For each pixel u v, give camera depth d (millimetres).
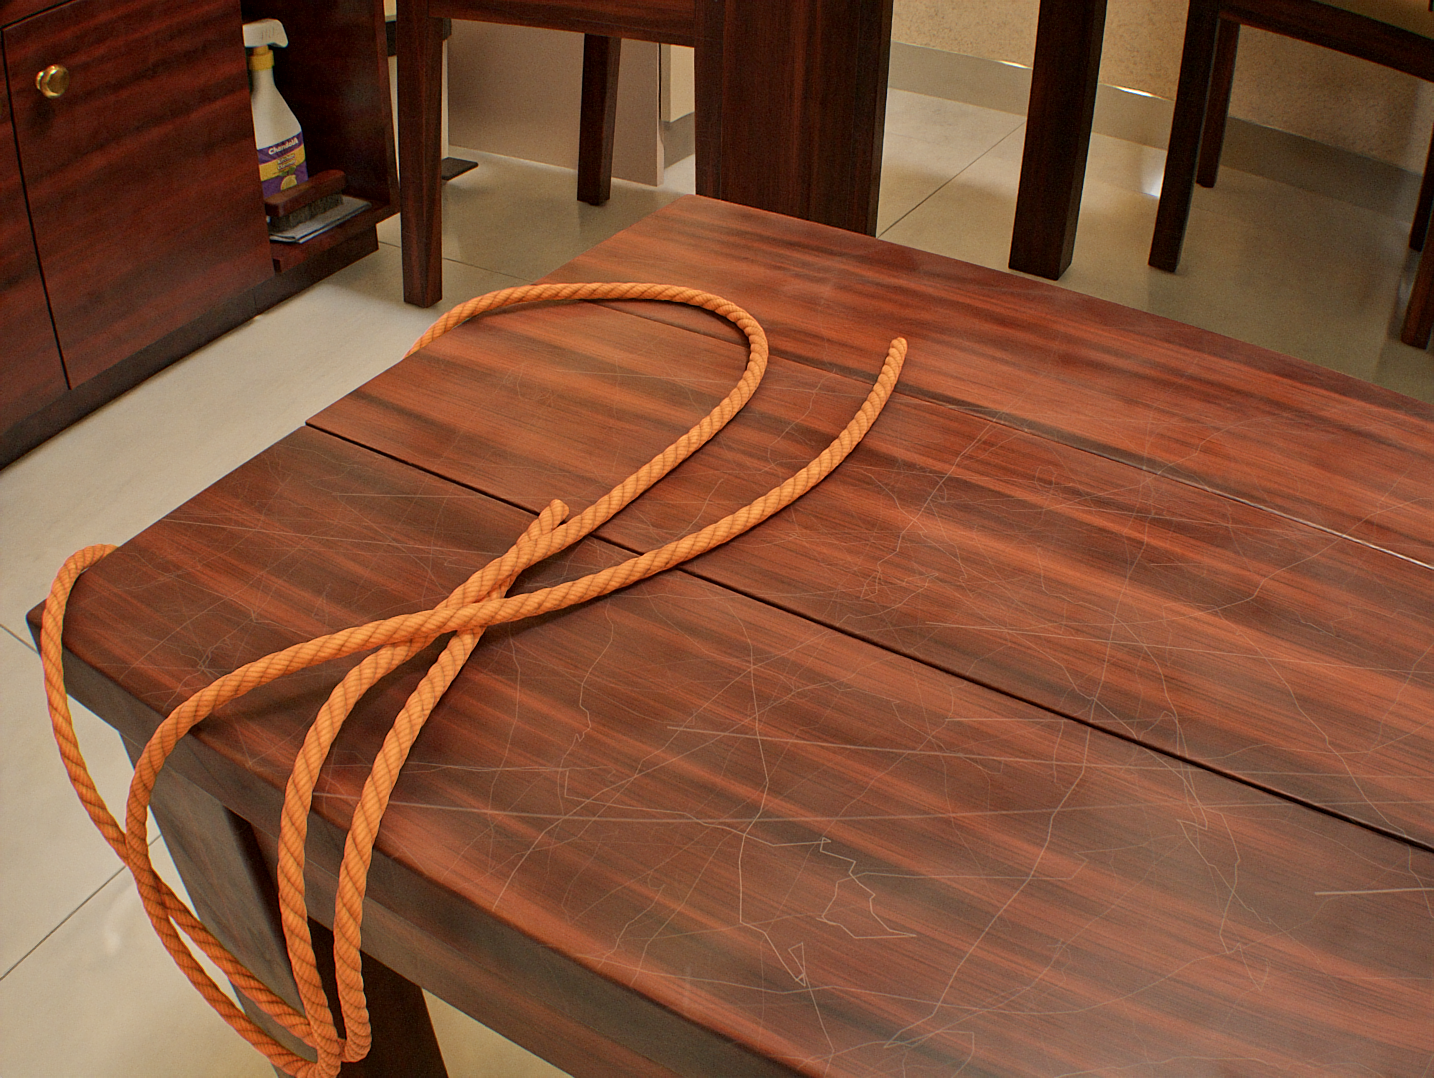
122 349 1270
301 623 354
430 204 1420
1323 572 378
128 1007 721
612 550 384
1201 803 301
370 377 1374
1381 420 458
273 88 1461
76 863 814
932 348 491
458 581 370
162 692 328
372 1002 474
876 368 477
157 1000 728
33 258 1124
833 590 369
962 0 2136
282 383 1364
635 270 545
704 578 375
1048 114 1484
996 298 530
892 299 526
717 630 354
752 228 585
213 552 380
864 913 276
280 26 1433
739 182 869
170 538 385
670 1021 259
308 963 299
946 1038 249
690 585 370
